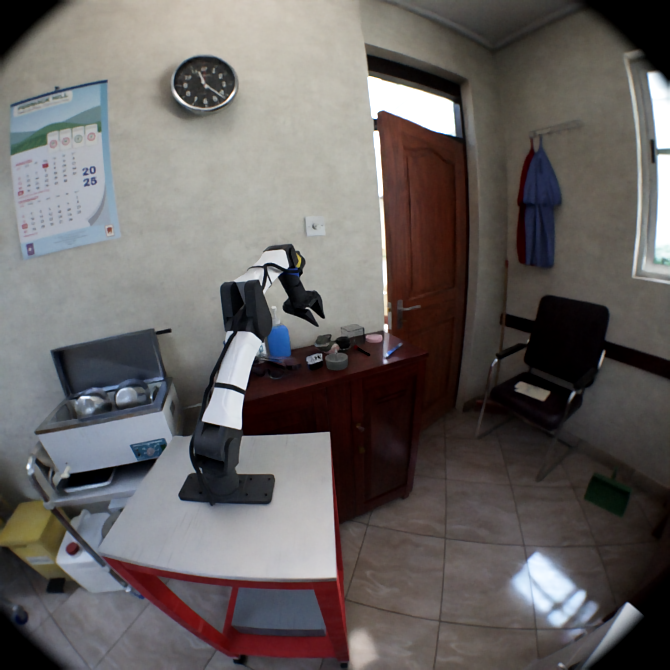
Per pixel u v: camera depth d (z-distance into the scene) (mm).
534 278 1558
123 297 878
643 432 962
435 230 1429
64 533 843
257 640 588
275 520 415
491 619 666
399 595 849
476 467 1464
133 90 666
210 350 1064
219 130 834
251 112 852
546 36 866
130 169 761
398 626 726
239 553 353
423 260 1418
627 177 849
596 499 1000
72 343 837
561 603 619
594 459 1246
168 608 401
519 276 1666
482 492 1280
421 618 740
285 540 377
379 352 1065
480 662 526
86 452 685
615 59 621
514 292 1733
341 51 874
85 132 649
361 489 1129
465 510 1196
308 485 490
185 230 902
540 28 865
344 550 1088
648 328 923
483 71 1241
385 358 1004
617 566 641
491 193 1522
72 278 782
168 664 560
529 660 470
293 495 468
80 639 545
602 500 979
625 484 1003
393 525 1191
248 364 535
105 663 490
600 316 1127
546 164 1205
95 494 646
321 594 336
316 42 828
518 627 600
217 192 904
